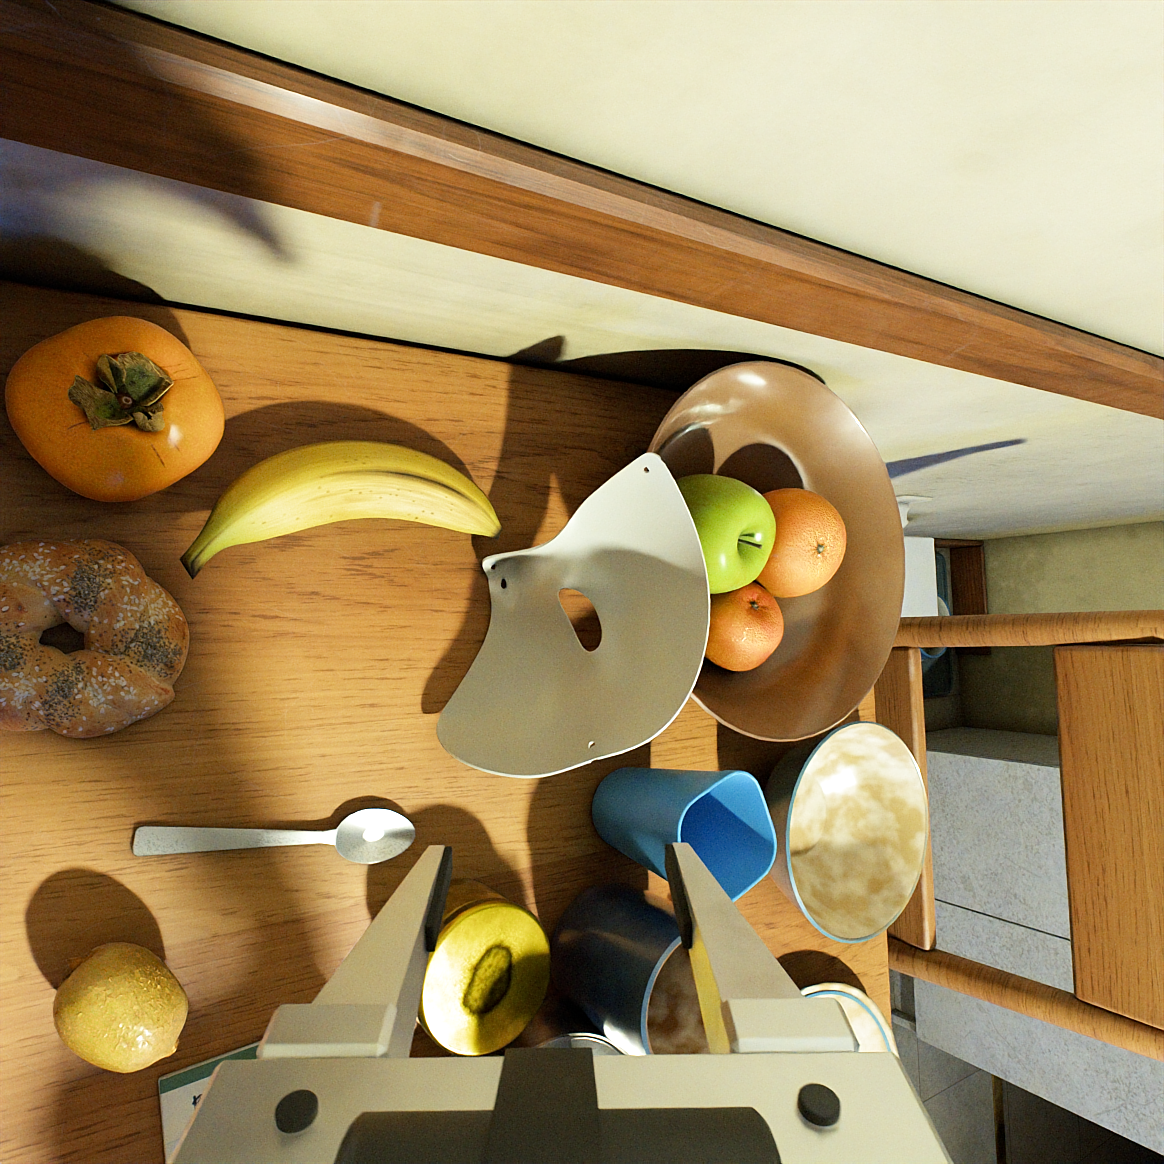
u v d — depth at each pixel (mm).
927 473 948
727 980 152
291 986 394
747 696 523
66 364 315
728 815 461
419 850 433
